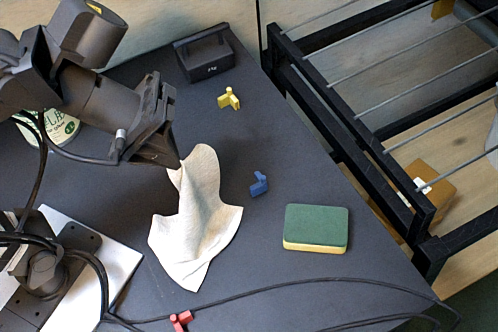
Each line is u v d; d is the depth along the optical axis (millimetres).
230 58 1023
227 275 802
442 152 1626
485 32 1247
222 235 818
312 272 791
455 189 1398
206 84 1030
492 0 1177
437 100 1860
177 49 1035
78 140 983
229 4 1116
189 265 802
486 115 1689
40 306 782
